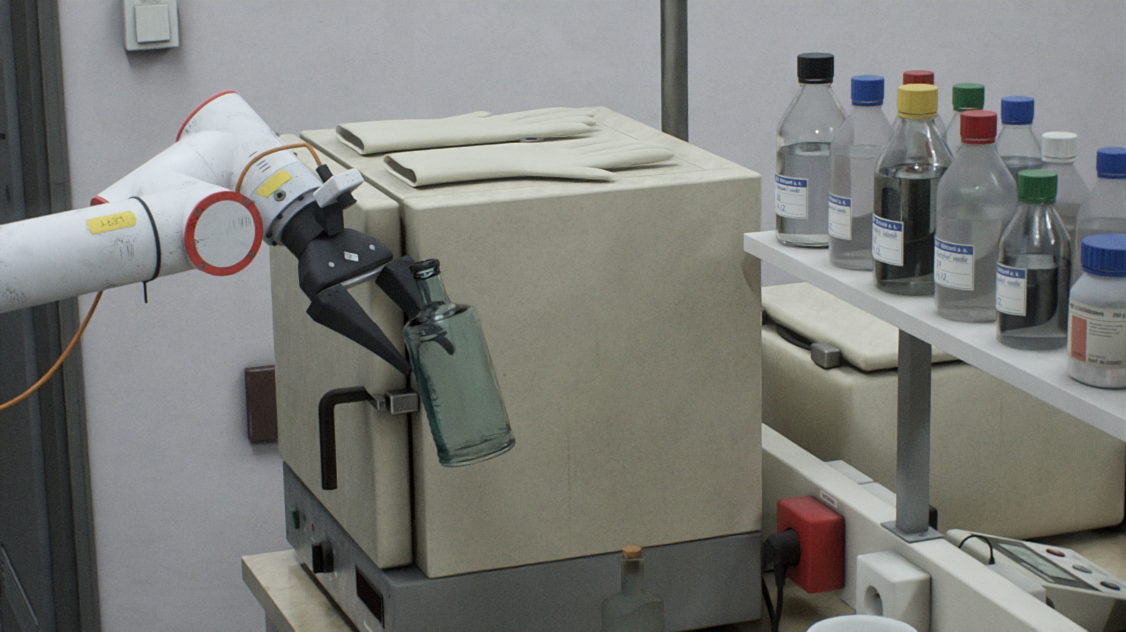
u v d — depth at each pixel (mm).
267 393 4044
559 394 2575
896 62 4325
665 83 2966
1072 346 2021
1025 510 2938
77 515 3994
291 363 2853
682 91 2967
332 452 2563
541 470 2588
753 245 2541
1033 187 2093
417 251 2488
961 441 2886
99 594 4047
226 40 3913
